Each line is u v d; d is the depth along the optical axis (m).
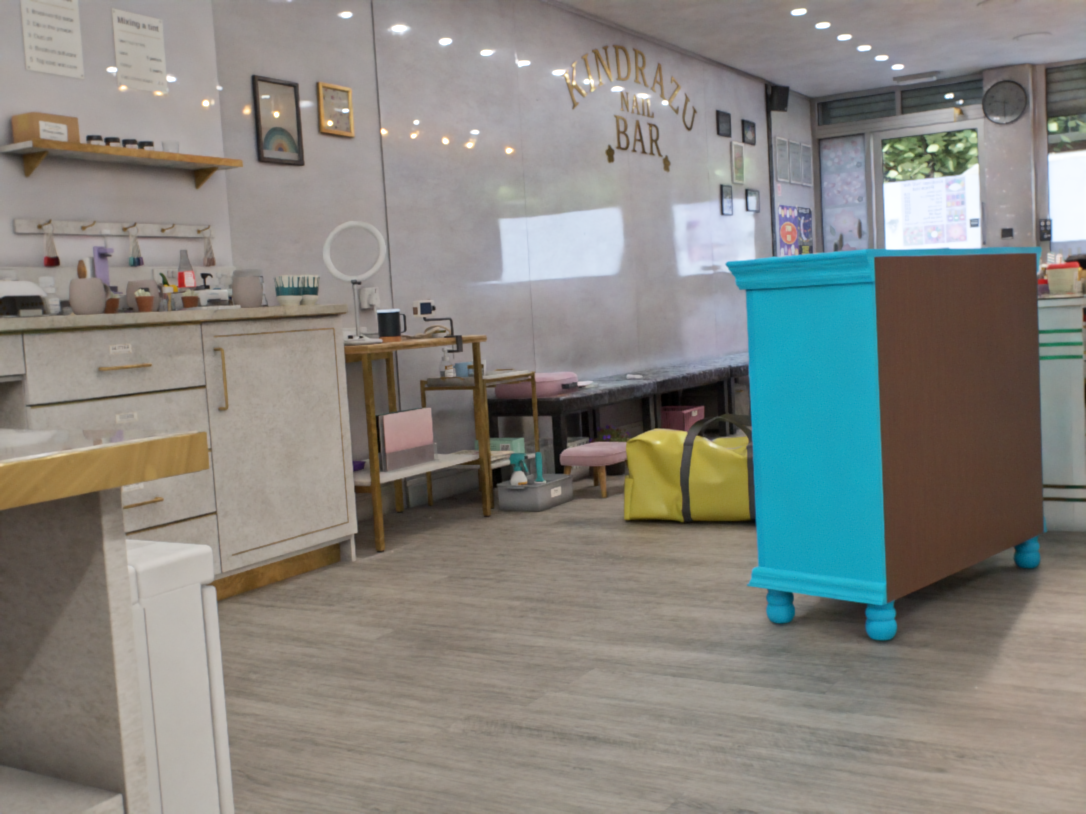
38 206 3.634
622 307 7.025
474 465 5.113
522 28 6.090
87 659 0.786
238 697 2.710
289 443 3.851
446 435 5.481
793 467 2.950
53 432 0.836
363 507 4.961
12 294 3.208
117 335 3.272
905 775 2.056
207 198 4.222
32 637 0.814
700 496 4.420
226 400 3.569
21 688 0.826
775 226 9.260
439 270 5.447
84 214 3.776
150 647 1.121
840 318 2.817
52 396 3.093
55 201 3.685
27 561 0.808
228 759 1.207
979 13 7.261
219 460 3.590
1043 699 2.386
